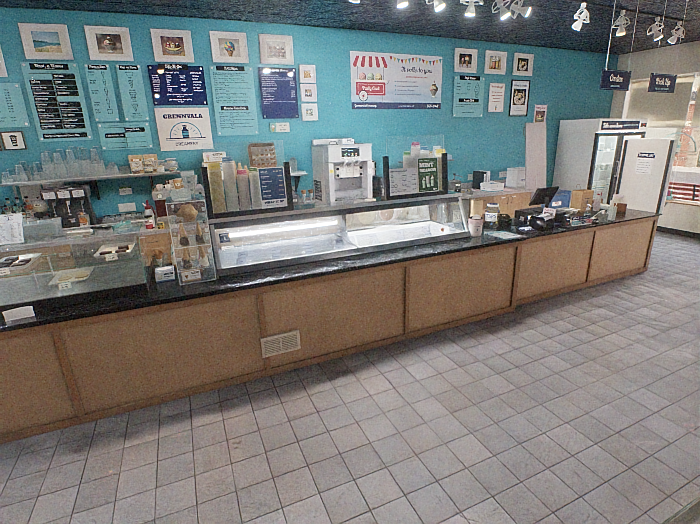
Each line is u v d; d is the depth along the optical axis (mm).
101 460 2272
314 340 3168
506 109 6383
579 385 2812
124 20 4042
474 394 2764
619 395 2686
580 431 2378
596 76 7007
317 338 3174
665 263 5280
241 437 2432
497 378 2935
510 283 3929
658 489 1960
